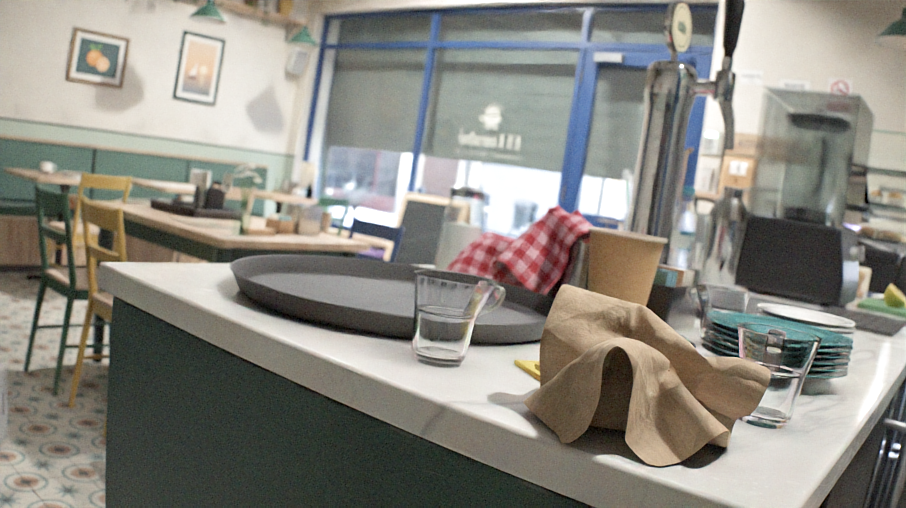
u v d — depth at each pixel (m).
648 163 1.171
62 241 2.700
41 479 1.994
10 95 4.889
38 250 4.863
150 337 0.693
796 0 4.254
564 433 0.420
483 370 0.563
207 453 0.632
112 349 0.745
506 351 0.642
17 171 4.405
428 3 6.042
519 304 0.891
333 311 0.622
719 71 1.122
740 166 4.227
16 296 4.136
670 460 0.401
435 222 5.144
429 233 5.145
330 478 0.533
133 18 5.574
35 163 5.083
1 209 4.581
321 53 6.969
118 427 0.738
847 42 4.070
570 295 0.482
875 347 0.972
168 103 5.992
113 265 0.752
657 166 1.164
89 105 5.426
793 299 1.538
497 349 0.645
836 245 1.445
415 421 0.479
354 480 0.518
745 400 0.432
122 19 5.499
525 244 0.955
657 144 1.163
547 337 0.471
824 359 0.624
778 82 4.330
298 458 0.555
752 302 1.147
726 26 1.117
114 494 0.749
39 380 2.824
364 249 3.098
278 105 6.916
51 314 3.897
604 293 0.813
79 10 5.190
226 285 0.748
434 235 5.120
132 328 0.717
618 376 0.430
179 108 6.086
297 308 0.637
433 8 6.127
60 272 2.883
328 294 0.768
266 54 6.694
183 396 0.656
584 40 5.259
